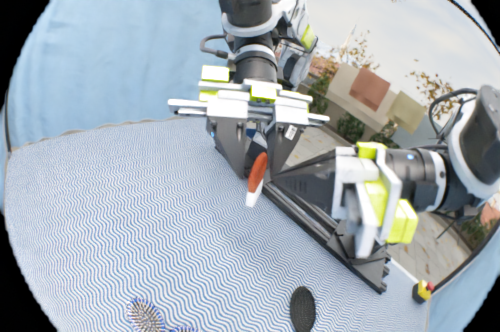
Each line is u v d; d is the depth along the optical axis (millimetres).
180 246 377
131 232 345
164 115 761
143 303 223
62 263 196
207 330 253
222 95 190
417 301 420
